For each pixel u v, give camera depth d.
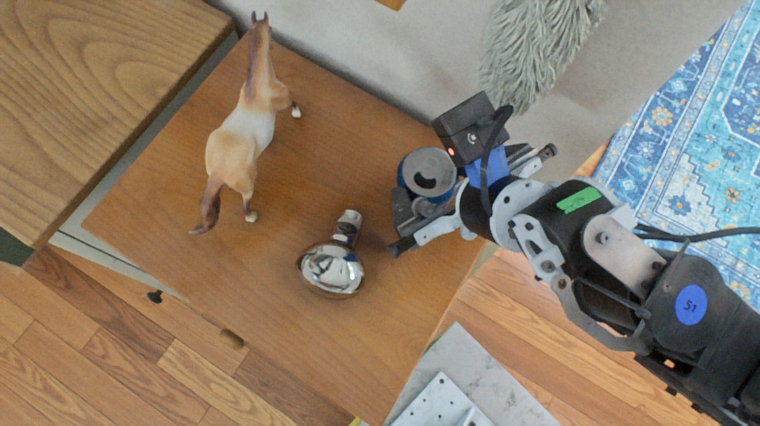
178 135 0.636
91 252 0.710
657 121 1.548
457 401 0.831
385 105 0.654
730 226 1.438
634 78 0.422
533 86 0.395
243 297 0.569
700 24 0.349
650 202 1.460
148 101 0.652
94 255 0.720
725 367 0.342
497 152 0.371
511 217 0.365
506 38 0.364
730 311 0.332
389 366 0.546
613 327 0.391
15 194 0.608
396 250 0.407
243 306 0.566
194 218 0.600
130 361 1.306
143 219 0.599
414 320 0.563
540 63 0.366
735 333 0.340
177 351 1.315
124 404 1.271
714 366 0.341
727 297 0.330
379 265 0.583
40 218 0.598
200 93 0.657
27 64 0.669
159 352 1.314
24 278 1.375
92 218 0.599
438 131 0.373
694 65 1.618
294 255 0.586
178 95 0.691
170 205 0.605
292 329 0.558
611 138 1.527
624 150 1.511
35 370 1.296
